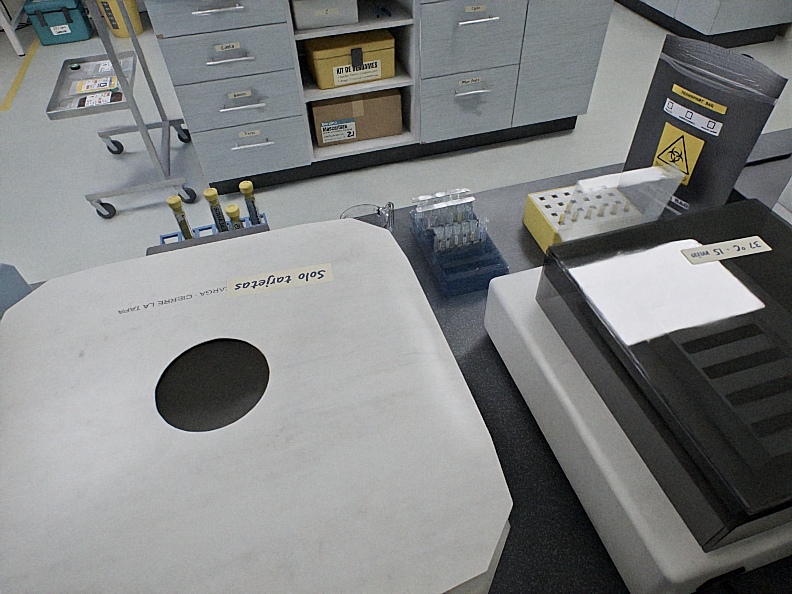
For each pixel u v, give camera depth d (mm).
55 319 356
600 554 430
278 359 327
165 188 2394
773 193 671
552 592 411
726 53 586
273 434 291
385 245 410
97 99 1997
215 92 1968
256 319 350
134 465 280
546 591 412
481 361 567
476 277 657
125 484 273
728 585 376
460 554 252
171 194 2360
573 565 424
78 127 2814
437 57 2124
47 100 3048
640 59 3214
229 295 366
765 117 561
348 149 2341
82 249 2112
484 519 264
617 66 3154
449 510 263
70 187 2421
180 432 293
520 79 2303
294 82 2027
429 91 2217
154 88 2442
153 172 2489
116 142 2563
